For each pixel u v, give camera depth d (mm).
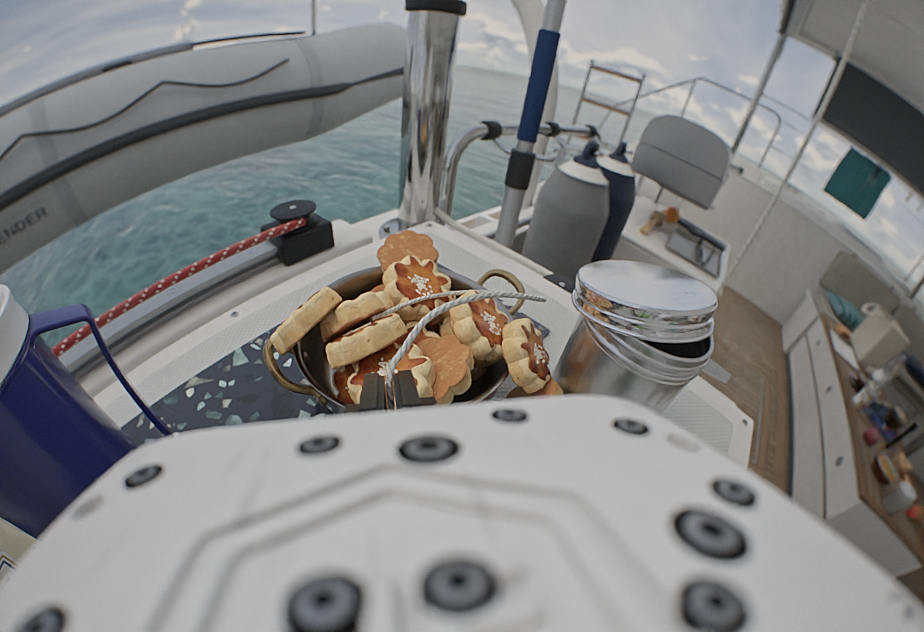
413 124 338
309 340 227
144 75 492
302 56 772
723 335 1925
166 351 241
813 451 1154
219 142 770
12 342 69
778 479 1251
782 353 1964
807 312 1822
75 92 381
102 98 434
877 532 693
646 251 1055
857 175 1277
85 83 399
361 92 1034
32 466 78
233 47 643
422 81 297
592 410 54
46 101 337
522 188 413
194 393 216
